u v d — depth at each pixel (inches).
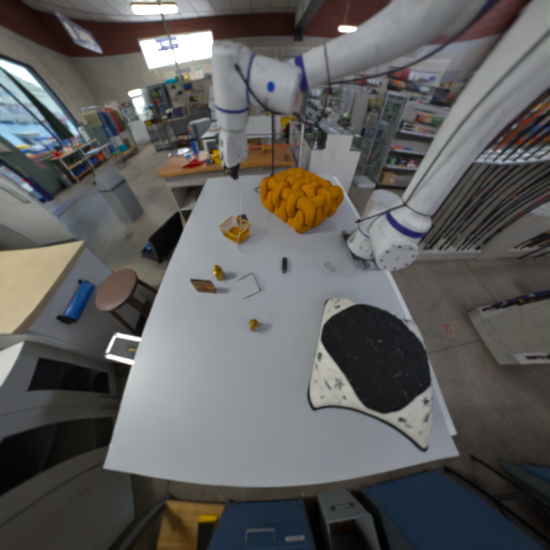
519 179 44.24
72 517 24.82
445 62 144.13
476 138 10.71
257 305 29.07
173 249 86.59
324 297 29.61
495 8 160.29
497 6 159.84
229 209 46.32
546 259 77.17
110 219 108.78
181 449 17.68
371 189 119.93
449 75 189.60
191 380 22.41
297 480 15.98
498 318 48.21
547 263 75.32
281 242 37.95
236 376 22.75
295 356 24.12
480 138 10.63
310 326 26.66
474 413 40.55
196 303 29.54
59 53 157.52
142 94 186.50
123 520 29.69
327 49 12.52
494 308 54.62
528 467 32.05
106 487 30.01
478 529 21.42
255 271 33.36
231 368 23.36
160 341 25.61
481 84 9.55
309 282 31.53
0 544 20.64
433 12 9.87
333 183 54.36
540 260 76.83
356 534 28.13
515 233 61.73
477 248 73.41
